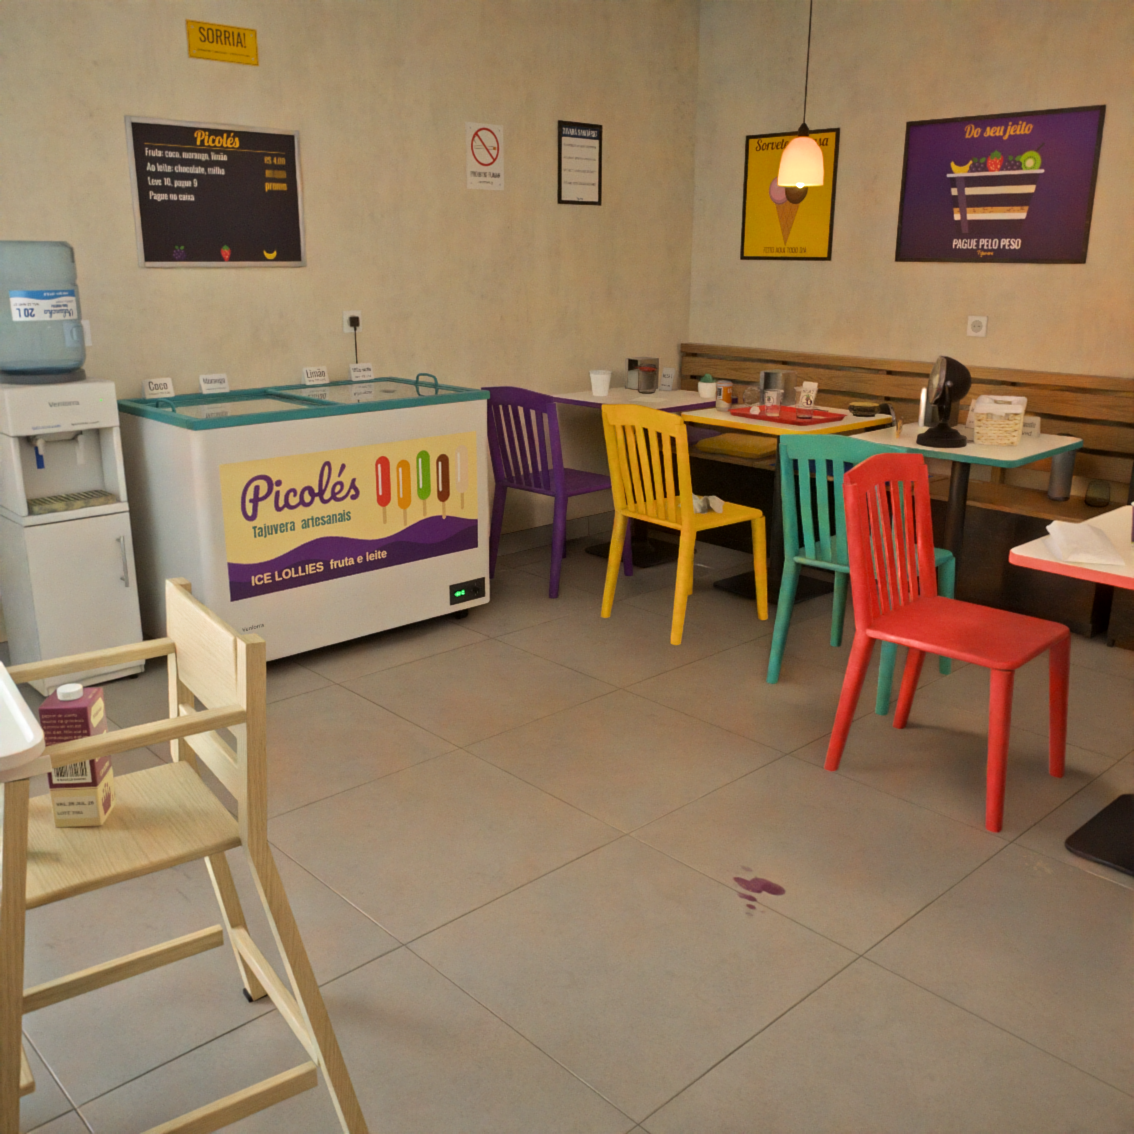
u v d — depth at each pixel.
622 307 5.359
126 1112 1.818
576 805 2.833
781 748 3.166
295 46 3.958
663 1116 1.816
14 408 3.200
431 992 2.116
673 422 3.787
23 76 3.385
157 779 1.751
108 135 3.588
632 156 5.198
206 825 1.612
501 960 2.213
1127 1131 1.791
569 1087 1.878
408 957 2.220
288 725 3.299
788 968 2.193
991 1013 2.067
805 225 5.099
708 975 2.171
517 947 2.254
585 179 5.022
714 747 3.169
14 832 1.357
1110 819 2.738
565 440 5.281
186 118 3.747
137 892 2.439
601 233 5.164
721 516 4.076
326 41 4.035
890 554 3.001
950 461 4.796
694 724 3.323
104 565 3.477
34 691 3.540
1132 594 3.884
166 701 3.468
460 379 4.774
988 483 4.580
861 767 3.052
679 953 2.238
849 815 2.791
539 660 3.834
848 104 4.833
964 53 4.423
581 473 4.849
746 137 5.234
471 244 4.667
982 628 2.876
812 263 5.114
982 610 3.021
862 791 2.916
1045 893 2.456
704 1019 2.046
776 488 4.529
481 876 2.509
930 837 2.688
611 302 5.301
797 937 2.293
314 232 4.159
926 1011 2.071
